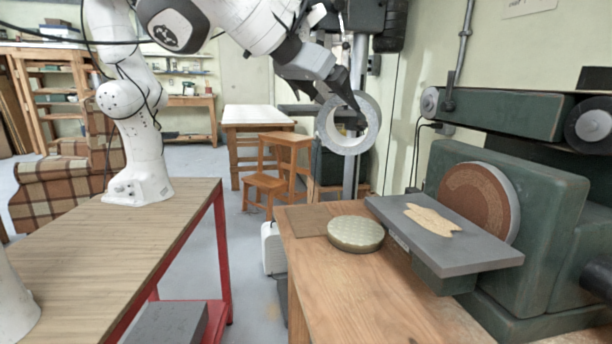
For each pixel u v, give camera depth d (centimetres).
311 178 176.3
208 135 508.2
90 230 78.3
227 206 276.3
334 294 53.7
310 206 89.3
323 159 156.9
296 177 361.0
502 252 37.7
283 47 40.7
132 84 83.8
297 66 41.2
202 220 248.5
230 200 289.8
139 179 92.5
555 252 38.5
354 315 49.0
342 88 41.9
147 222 83.2
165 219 85.2
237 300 160.6
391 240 72.2
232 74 515.3
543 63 72.3
